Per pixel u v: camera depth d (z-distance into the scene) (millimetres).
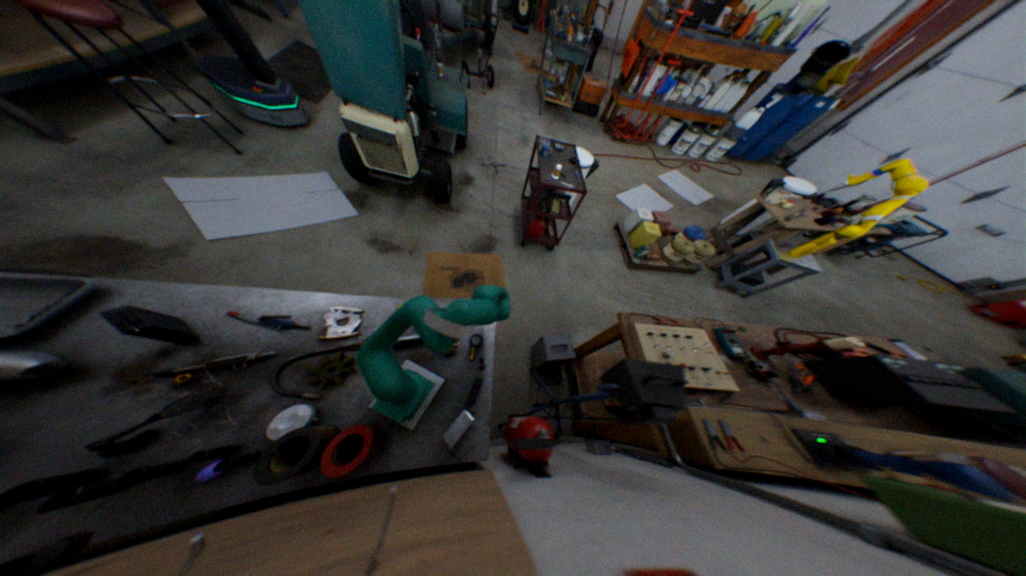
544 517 418
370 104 1736
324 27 1542
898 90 4455
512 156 3467
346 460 691
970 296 3676
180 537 531
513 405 1677
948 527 551
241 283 1723
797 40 4024
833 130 4910
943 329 3254
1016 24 3970
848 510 691
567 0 6776
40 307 781
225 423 706
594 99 4708
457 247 2321
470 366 900
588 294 2404
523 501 489
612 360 1817
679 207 3794
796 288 3225
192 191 1992
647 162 4408
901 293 3530
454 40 4009
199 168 2116
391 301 965
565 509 451
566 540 351
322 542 365
